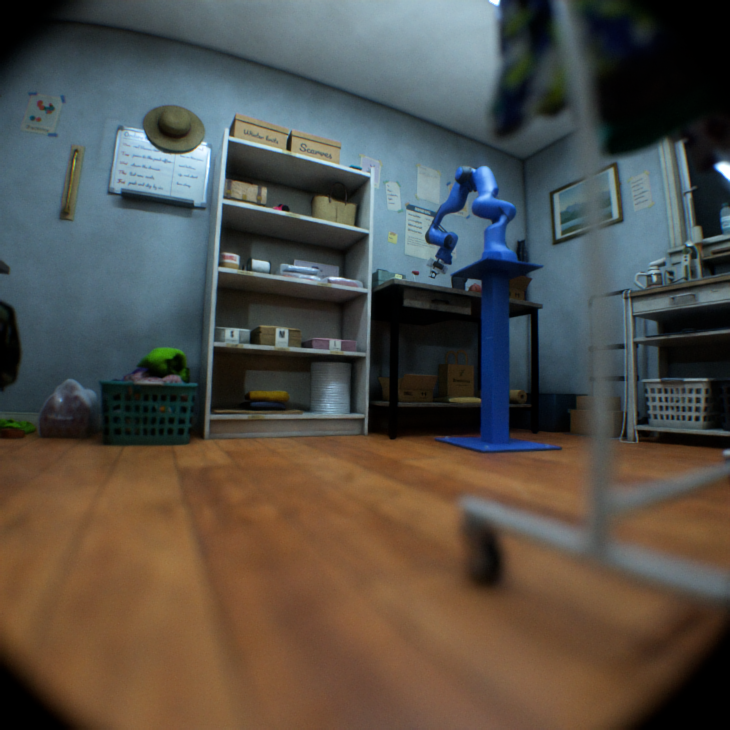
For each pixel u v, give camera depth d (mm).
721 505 864
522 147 3450
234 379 2372
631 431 2234
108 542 628
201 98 2393
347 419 2317
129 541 642
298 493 1013
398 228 2986
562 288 3242
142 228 2223
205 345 2119
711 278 1861
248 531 730
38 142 1983
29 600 419
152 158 2250
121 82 2184
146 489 980
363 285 2447
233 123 2162
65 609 415
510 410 3128
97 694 290
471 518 589
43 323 1983
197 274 2347
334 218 2450
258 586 522
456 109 3007
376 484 1134
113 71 2163
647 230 2612
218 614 445
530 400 2957
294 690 327
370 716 298
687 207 2423
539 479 1233
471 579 557
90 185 2105
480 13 2109
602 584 524
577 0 521
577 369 3085
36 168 1980
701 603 437
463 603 489
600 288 423
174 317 2280
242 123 2145
